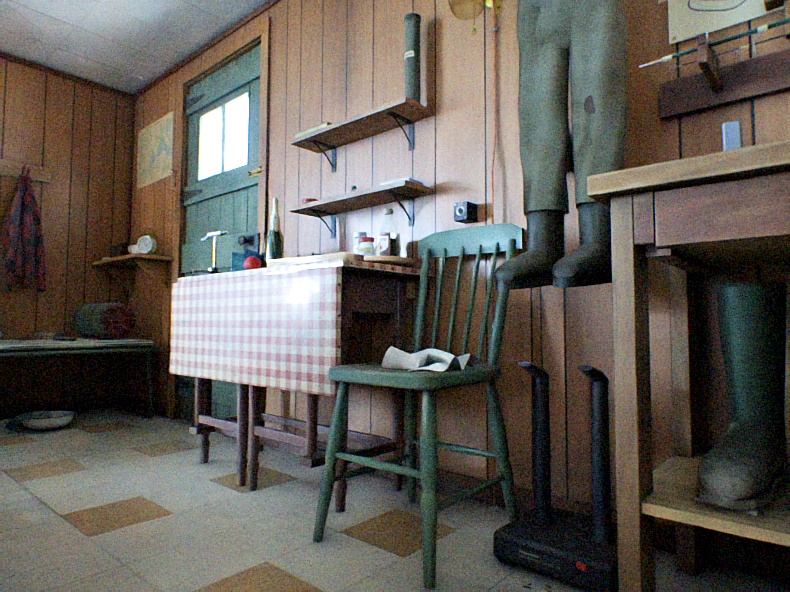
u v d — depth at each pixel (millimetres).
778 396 950
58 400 3162
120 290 3456
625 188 864
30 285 2971
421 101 1850
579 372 1427
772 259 1017
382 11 2002
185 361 1964
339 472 1512
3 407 2949
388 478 1848
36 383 3080
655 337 1303
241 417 1759
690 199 825
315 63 2261
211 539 1320
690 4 1279
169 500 1609
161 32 2792
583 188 1207
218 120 3149
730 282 1202
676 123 1294
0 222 2975
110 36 2832
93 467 1973
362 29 2072
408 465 1581
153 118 3345
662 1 1328
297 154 2317
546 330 1496
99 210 3375
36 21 2694
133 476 1859
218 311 1822
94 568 1162
